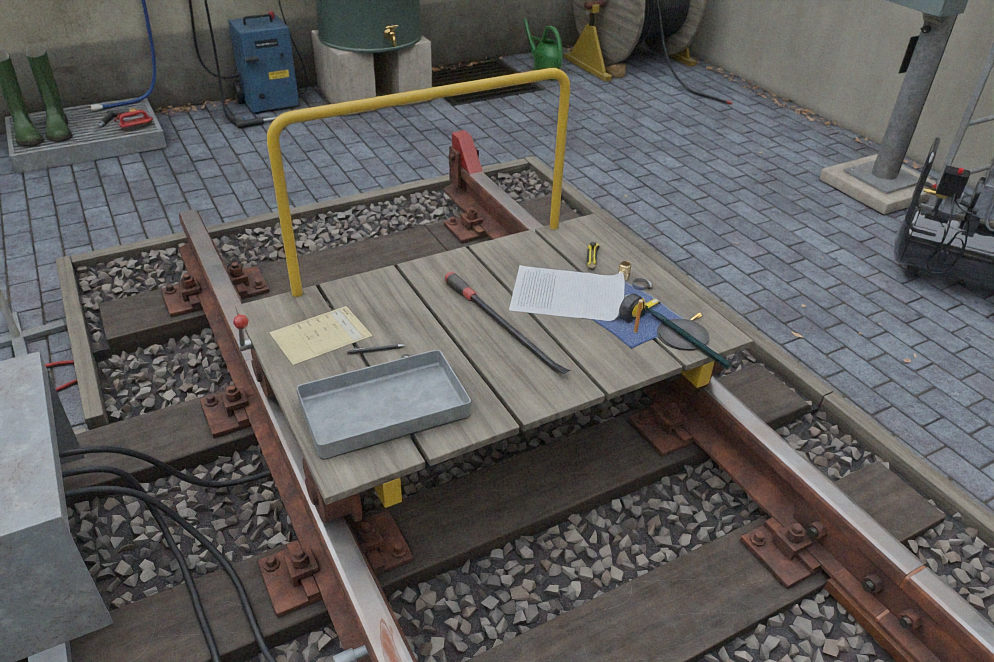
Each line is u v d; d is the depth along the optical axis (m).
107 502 2.027
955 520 2.044
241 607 1.755
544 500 2.020
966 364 2.764
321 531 1.719
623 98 4.647
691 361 1.905
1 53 3.690
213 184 3.662
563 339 1.959
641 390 2.448
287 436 1.939
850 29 4.199
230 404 2.192
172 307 2.603
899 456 2.163
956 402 2.604
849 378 2.685
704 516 2.049
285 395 1.770
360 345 1.919
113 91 4.172
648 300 2.100
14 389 1.719
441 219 3.164
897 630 1.714
